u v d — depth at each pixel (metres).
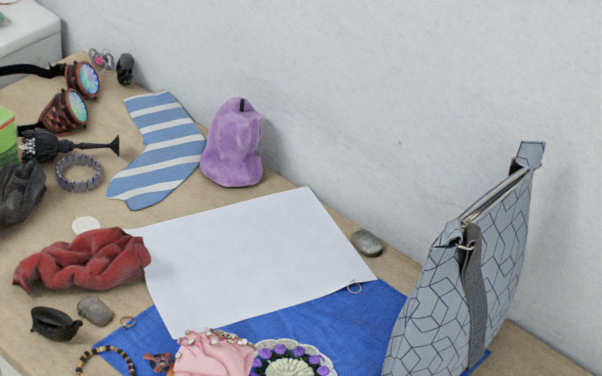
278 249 1.440
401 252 1.463
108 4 1.695
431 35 1.273
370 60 1.361
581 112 1.173
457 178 1.350
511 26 1.186
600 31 1.108
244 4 1.475
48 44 1.791
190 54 1.608
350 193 1.502
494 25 1.202
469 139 1.307
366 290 1.393
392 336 1.168
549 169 1.241
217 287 1.371
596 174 1.196
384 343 1.325
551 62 1.171
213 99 1.619
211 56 1.576
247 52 1.516
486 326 1.226
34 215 1.444
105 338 1.285
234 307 1.346
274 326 1.330
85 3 1.738
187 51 1.609
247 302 1.357
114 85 1.702
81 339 1.280
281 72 1.487
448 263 1.110
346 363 1.293
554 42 1.156
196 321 1.322
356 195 1.496
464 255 1.126
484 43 1.224
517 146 1.259
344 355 1.303
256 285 1.382
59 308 1.316
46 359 1.249
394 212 1.458
